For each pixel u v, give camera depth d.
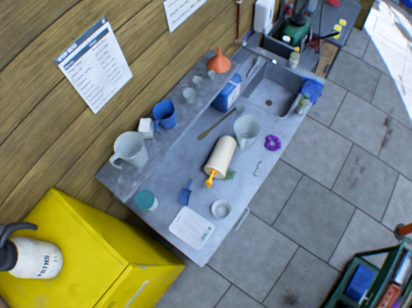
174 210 1.532
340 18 2.388
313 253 2.072
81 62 0.781
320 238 2.118
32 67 0.654
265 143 1.637
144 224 2.112
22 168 0.801
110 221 1.302
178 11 1.024
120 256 0.819
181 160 1.668
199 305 2.013
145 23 0.922
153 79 1.157
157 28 0.990
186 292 2.073
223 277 2.093
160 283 1.498
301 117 1.695
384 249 1.440
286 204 2.296
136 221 1.925
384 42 3.004
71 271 0.810
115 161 1.187
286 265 2.065
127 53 0.935
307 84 1.789
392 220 2.058
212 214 1.494
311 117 2.647
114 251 0.828
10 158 0.740
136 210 1.559
